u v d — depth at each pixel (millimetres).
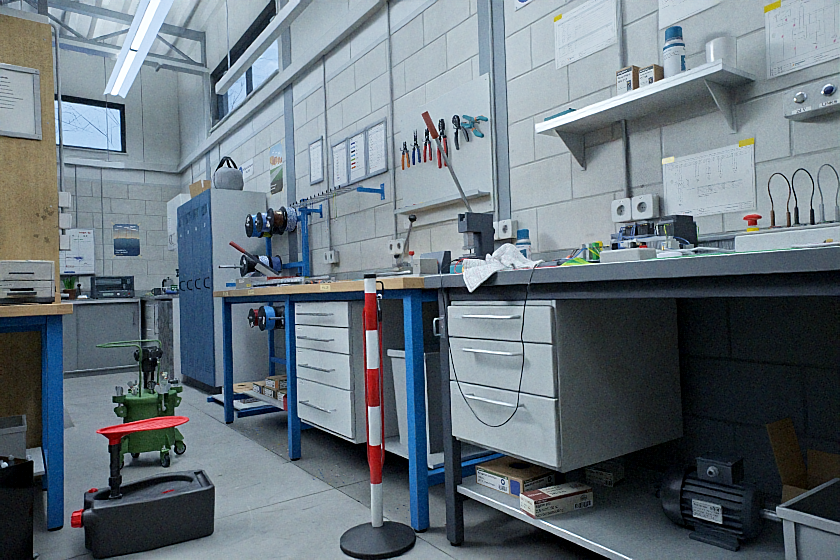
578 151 2268
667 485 1512
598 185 2228
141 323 7371
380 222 3584
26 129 2736
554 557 1806
